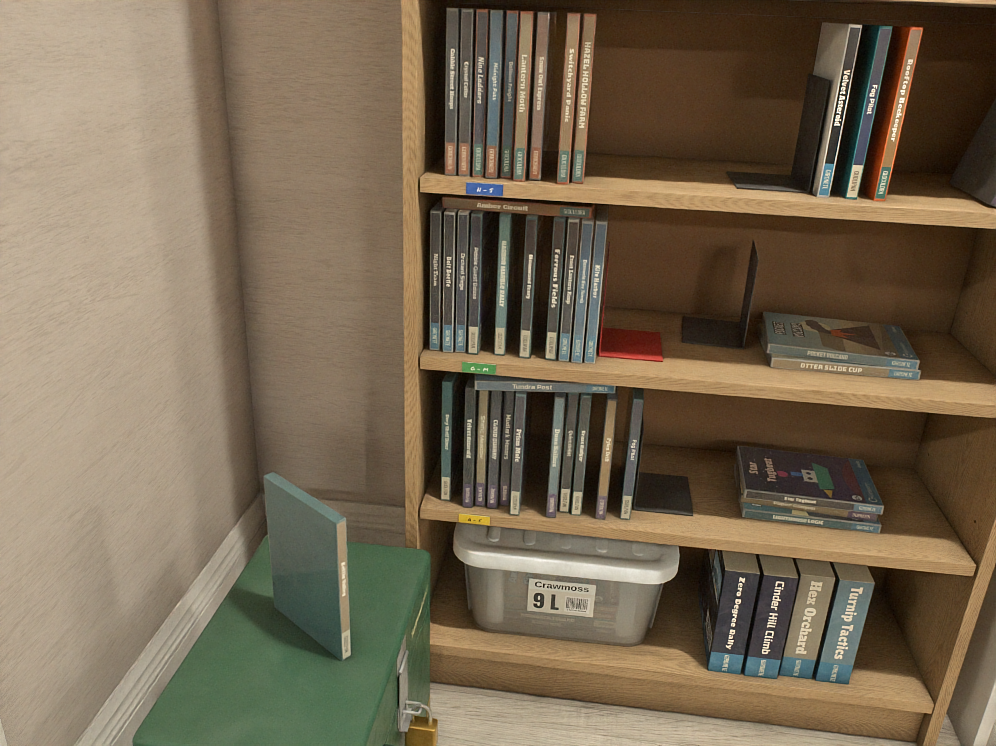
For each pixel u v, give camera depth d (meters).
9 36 0.834
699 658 1.299
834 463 1.292
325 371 1.482
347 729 0.888
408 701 1.058
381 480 1.556
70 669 1.030
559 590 1.274
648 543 1.288
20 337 0.888
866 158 1.036
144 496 1.172
